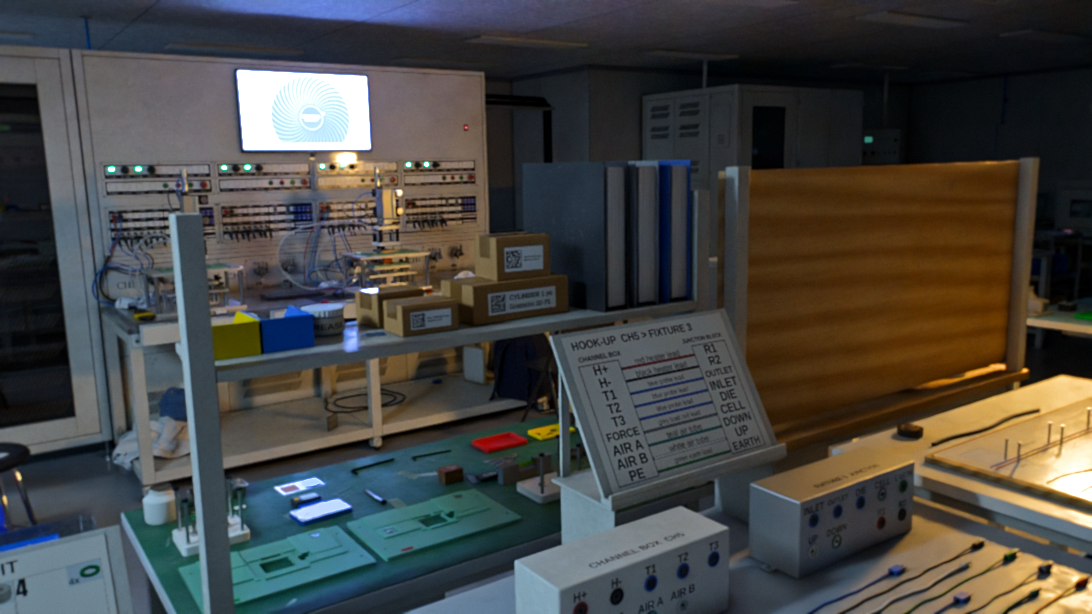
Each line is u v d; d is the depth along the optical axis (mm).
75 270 4558
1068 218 8660
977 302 2710
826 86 9533
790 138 7493
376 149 5433
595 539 1406
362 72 5319
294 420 4918
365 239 5485
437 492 2021
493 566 1702
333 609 1514
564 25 5494
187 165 4806
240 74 4892
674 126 7714
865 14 5362
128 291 4716
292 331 1496
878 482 1676
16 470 3181
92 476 4479
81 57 4457
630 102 7973
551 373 4615
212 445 1363
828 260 2260
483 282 1730
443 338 1579
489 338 1636
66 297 4550
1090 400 2443
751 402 1758
